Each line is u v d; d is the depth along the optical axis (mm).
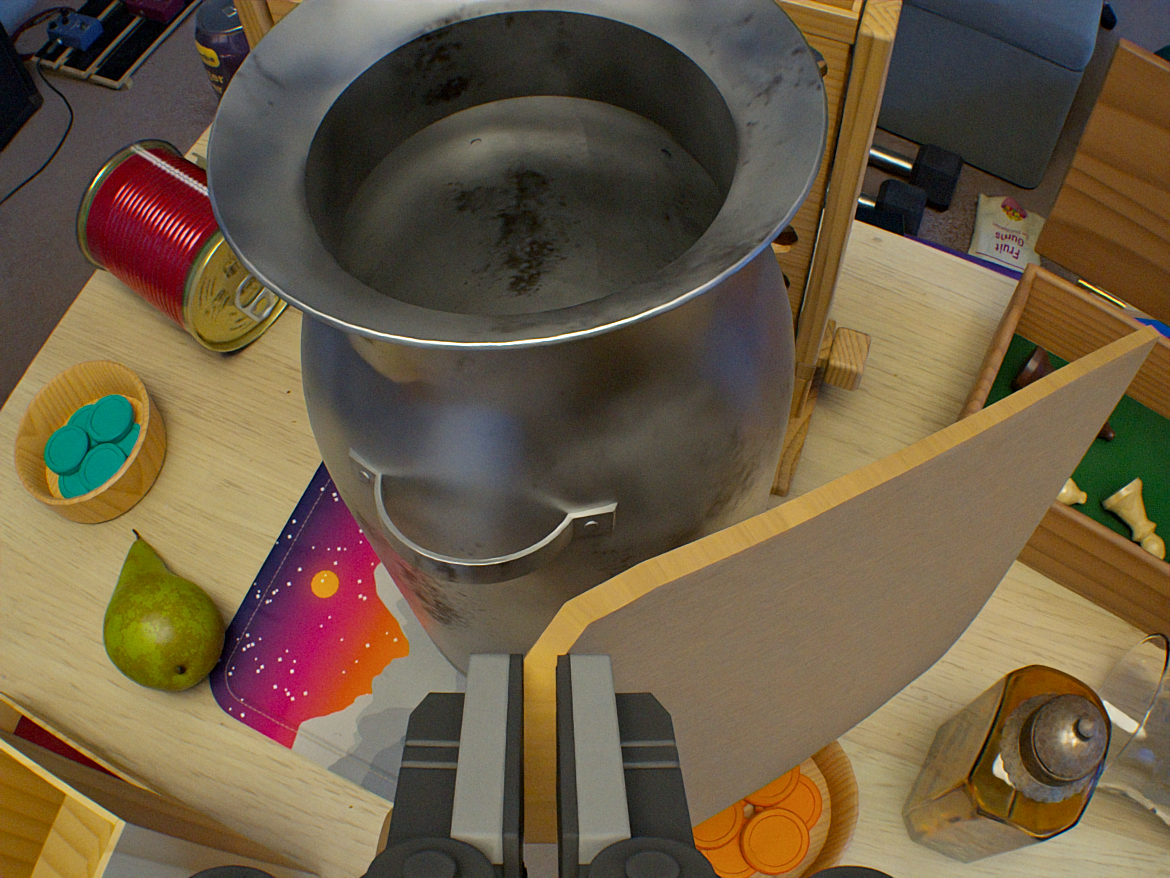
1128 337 219
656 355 252
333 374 281
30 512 531
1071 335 508
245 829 445
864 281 565
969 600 292
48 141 1764
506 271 423
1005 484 228
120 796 315
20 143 1774
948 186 1459
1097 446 499
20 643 494
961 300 556
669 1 259
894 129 1585
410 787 106
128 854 261
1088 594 464
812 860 421
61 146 1751
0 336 1542
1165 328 856
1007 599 474
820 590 198
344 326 201
